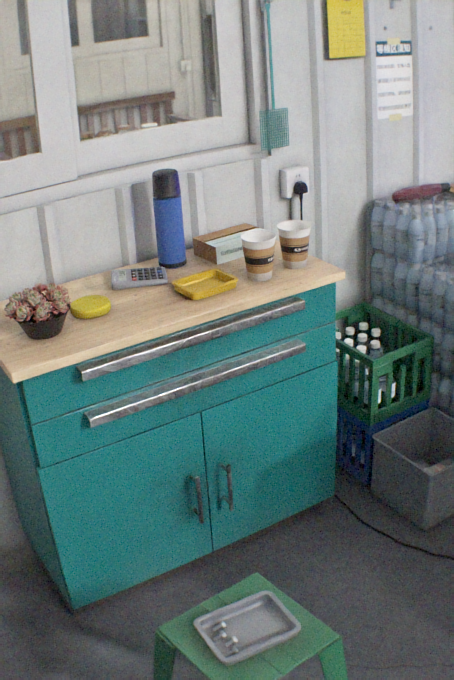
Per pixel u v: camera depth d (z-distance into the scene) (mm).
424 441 2500
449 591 1986
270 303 1892
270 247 1894
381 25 2274
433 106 2521
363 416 2368
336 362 2094
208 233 2144
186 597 2059
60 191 1950
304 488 2218
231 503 2015
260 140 2220
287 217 2358
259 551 2218
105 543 1892
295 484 2190
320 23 2132
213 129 2164
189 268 2046
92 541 1867
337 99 2292
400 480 2272
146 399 1757
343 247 2527
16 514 2218
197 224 2176
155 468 1889
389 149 2482
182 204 2144
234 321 1819
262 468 2091
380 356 2270
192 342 1766
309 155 2315
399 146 2501
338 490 2456
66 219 1972
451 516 2280
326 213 2412
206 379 1828
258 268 1913
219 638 1353
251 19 2047
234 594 1465
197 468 1963
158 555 2006
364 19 2224
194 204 2150
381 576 2075
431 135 2564
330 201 2426
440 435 2453
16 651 1877
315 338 2018
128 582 1985
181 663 1835
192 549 2065
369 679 1737
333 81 2259
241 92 2165
